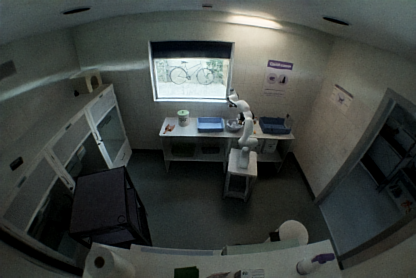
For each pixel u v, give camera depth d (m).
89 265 0.367
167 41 1.963
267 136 2.414
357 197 2.442
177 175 2.837
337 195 2.518
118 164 2.492
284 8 0.915
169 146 2.948
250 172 2.056
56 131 1.195
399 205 1.925
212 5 1.185
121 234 1.353
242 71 2.234
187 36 1.908
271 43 1.957
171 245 1.891
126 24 1.695
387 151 2.692
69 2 0.490
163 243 1.901
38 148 0.997
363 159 3.145
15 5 0.234
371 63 1.268
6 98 0.882
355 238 1.823
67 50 1.657
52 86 1.524
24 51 0.978
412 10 0.169
